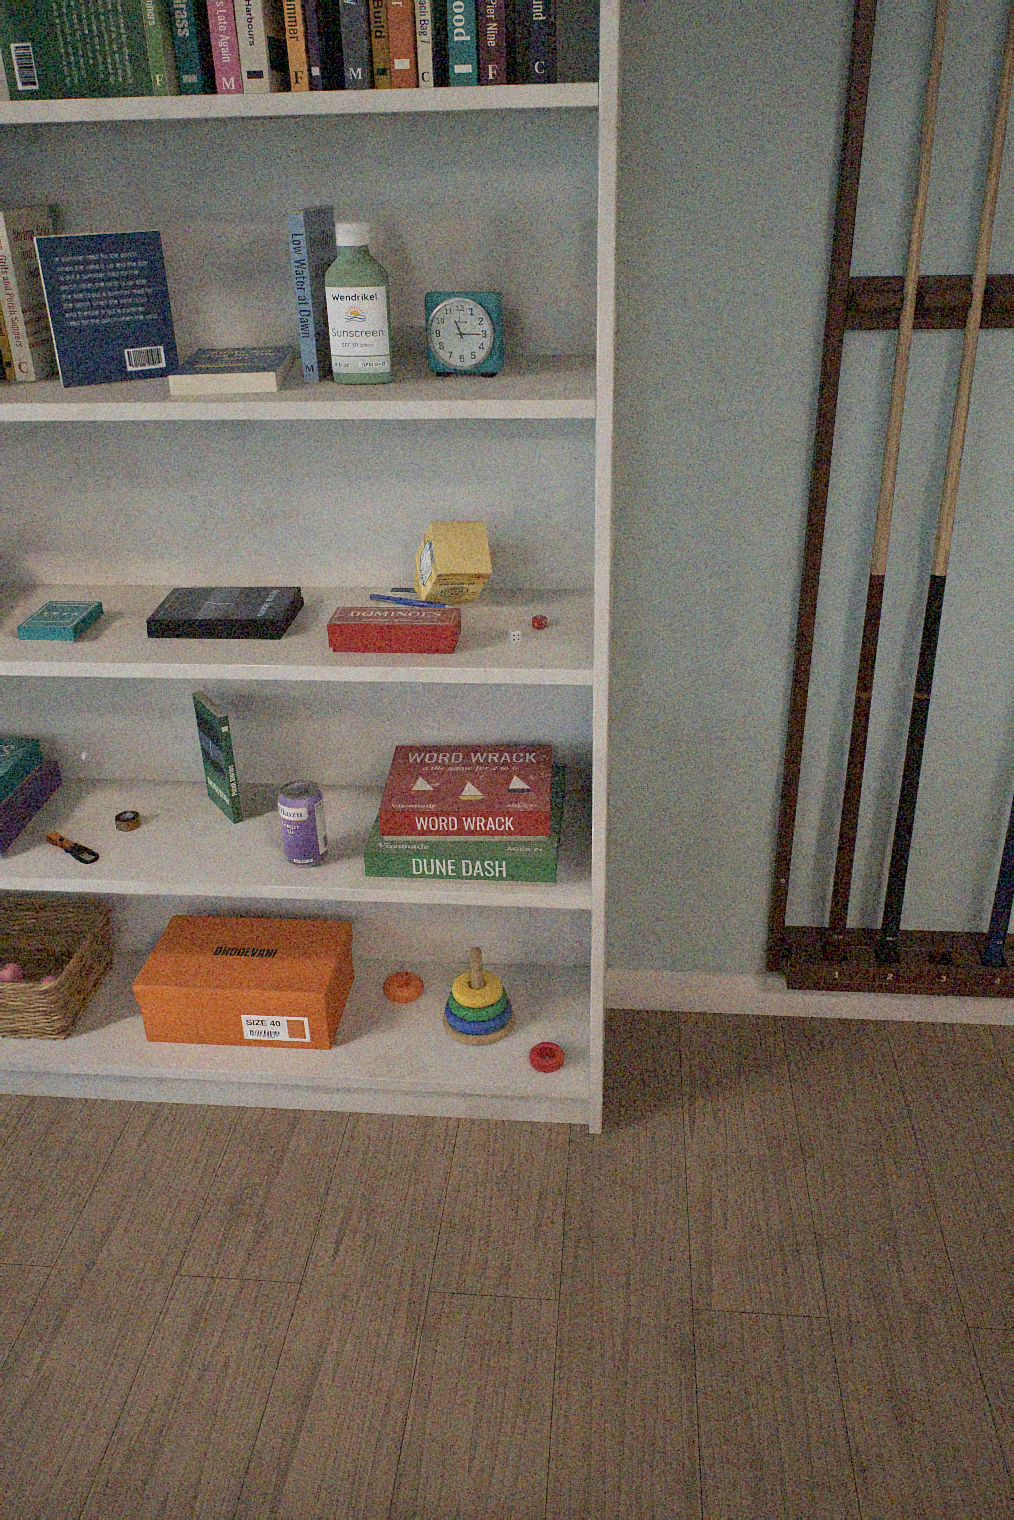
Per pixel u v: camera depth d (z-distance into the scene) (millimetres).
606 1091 1995
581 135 1539
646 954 2132
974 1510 1382
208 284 1668
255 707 1969
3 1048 1993
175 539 1847
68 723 2017
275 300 1669
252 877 1775
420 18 1360
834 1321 1603
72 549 1871
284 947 2022
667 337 1650
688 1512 1388
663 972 2135
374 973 2145
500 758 1864
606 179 1279
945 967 1960
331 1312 1635
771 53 1485
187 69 1417
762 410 1682
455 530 1691
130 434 1777
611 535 1477
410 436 1739
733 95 1509
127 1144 1917
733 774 1950
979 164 1518
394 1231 1753
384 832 1747
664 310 1634
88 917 2153
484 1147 1893
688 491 1745
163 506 1824
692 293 1621
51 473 1817
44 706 2006
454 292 1488
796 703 1850
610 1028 2134
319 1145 1905
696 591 1813
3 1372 1568
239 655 1620
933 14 1450
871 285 1573
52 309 1490
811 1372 1539
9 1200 1822
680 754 1943
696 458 1722
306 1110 1974
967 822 1950
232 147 1585
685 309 1631
